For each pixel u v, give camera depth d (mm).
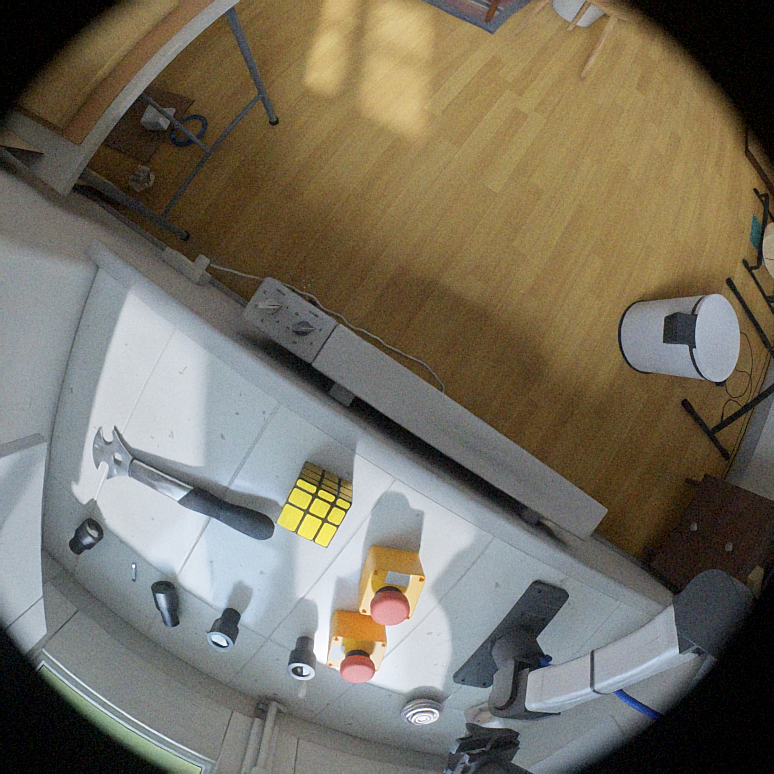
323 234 1226
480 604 449
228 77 1168
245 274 1155
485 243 1245
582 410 1293
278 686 450
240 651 444
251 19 1146
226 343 418
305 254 1229
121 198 770
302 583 438
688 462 1331
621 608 462
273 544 434
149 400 418
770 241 1074
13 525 221
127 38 457
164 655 428
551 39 1191
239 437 425
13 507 221
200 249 1214
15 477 221
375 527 436
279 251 1225
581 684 270
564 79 1208
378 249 1235
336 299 1241
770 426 1196
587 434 1299
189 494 402
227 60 1161
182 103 1160
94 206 972
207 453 425
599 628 463
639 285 1273
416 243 1238
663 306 1049
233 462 426
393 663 452
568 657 465
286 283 1233
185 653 442
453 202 1233
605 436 1303
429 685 457
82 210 720
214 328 420
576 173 1238
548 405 1286
